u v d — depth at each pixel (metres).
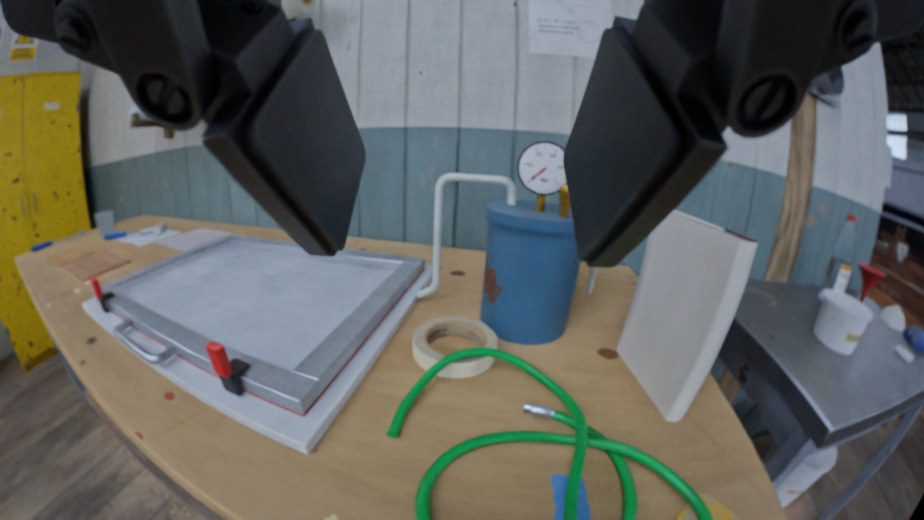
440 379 0.352
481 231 0.818
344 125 0.063
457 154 0.778
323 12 0.741
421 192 0.831
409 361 0.385
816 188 0.464
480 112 0.727
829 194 0.444
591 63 0.614
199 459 0.203
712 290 0.221
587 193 0.056
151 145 1.111
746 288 0.555
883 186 0.300
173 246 0.781
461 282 0.624
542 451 0.245
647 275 0.336
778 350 0.311
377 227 0.897
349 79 0.787
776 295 0.499
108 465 0.667
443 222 0.839
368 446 0.254
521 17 0.623
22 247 0.900
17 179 0.817
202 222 1.077
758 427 0.701
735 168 0.564
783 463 0.205
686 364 0.242
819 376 0.218
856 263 0.426
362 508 0.190
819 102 0.384
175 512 0.622
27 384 0.780
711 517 0.121
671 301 0.283
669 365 0.270
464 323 0.431
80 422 0.785
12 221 0.816
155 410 0.242
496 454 0.247
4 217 0.754
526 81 0.673
